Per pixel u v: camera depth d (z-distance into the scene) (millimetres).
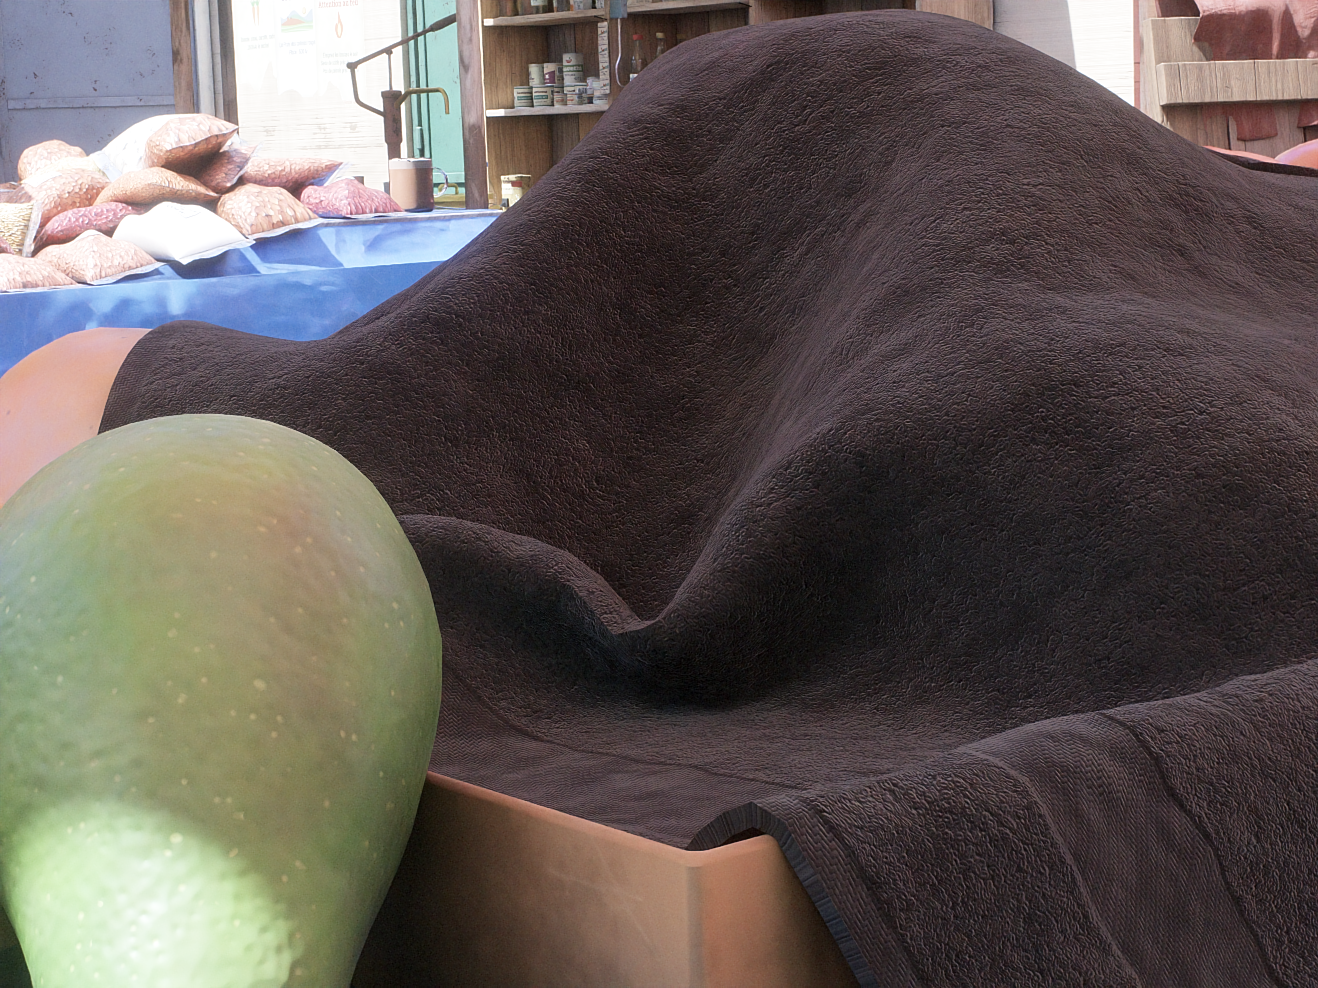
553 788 497
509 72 8963
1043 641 513
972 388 528
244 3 10668
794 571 532
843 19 646
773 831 384
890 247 578
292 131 10504
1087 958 402
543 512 587
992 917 394
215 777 373
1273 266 592
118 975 362
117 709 377
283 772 377
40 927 376
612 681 546
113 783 373
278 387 584
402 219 4443
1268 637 496
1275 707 451
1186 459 508
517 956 412
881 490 529
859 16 648
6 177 10392
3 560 397
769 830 384
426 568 543
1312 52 3688
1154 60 3604
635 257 625
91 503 393
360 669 391
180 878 367
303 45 10355
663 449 606
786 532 531
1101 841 413
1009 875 398
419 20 9794
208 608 383
